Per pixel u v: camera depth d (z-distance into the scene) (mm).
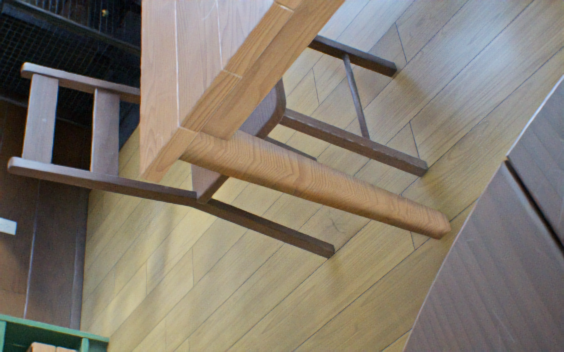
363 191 1832
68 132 4659
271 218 2695
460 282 338
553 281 298
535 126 328
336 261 2310
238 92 1559
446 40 2185
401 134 2230
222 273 2872
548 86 1822
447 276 345
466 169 1968
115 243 3885
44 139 2024
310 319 2333
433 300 348
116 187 2022
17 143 4405
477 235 337
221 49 1448
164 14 1782
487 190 340
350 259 2256
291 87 2851
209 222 3084
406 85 2278
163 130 1573
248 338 2591
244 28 1390
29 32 4004
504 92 1936
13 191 4205
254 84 1548
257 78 1538
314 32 1469
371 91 2418
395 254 2098
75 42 4091
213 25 1516
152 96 1687
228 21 1460
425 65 2231
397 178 2186
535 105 1838
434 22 2255
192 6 1645
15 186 4230
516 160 332
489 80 1993
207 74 1469
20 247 4030
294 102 2800
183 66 1585
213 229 3037
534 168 322
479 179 1919
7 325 3385
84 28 3783
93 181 1997
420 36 2291
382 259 2137
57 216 4267
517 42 1950
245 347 2590
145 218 3653
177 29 1680
